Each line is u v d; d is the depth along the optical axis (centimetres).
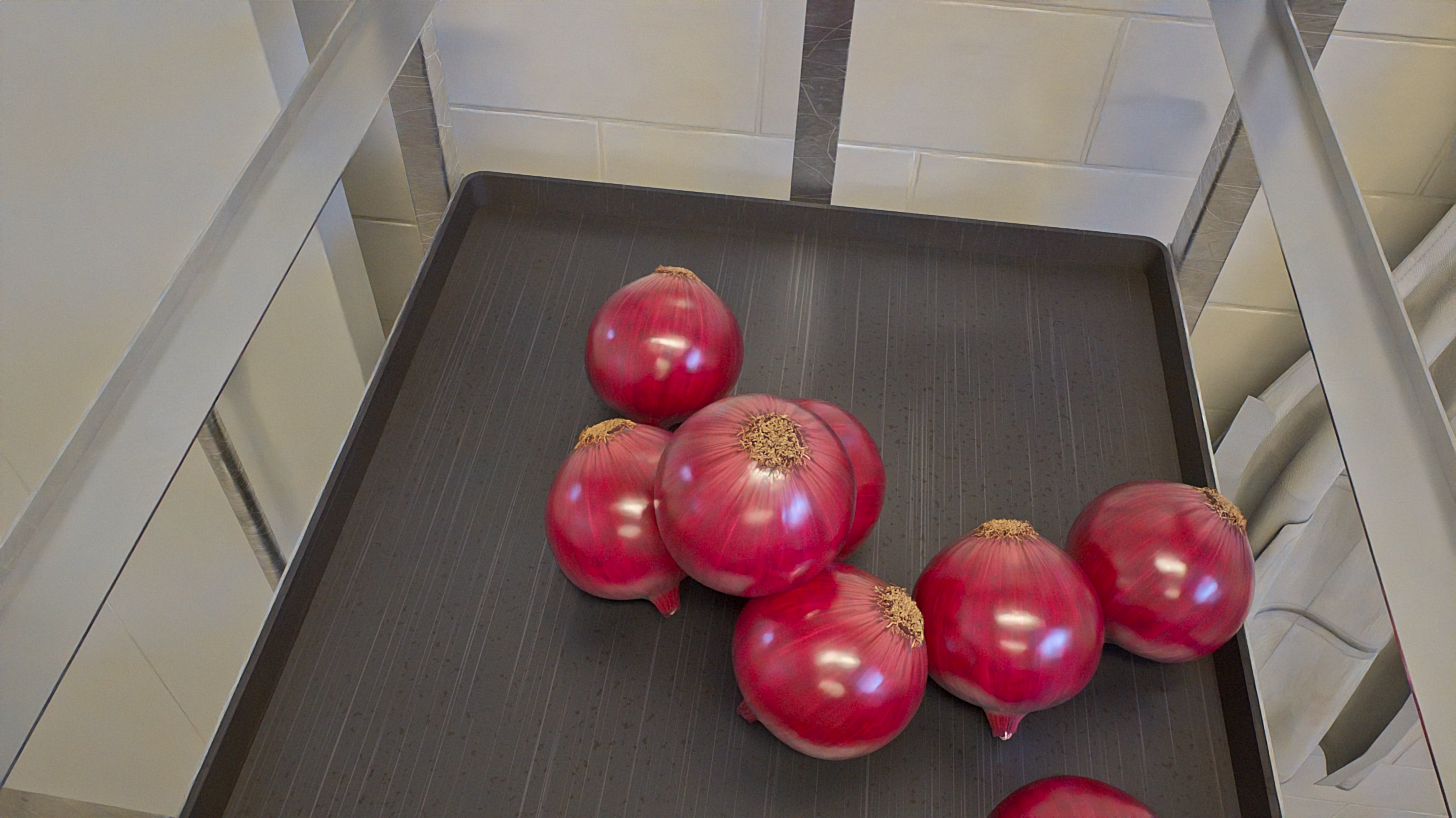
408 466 54.9
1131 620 44.9
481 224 66.6
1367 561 87.4
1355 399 37.6
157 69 59.2
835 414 48.2
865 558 52.2
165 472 34.4
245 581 98.0
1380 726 103.4
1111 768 45.9
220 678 113.4
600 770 45.3
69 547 32.5
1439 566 33.4
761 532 39.7
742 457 39.9
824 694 40.7
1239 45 51.7
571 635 49.2
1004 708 43.9
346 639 48.7
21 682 29.8
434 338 60.5
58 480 33.7
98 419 35.3
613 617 49.8
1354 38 63.6
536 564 51.5
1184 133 69.3
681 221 67.0
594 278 63.9
